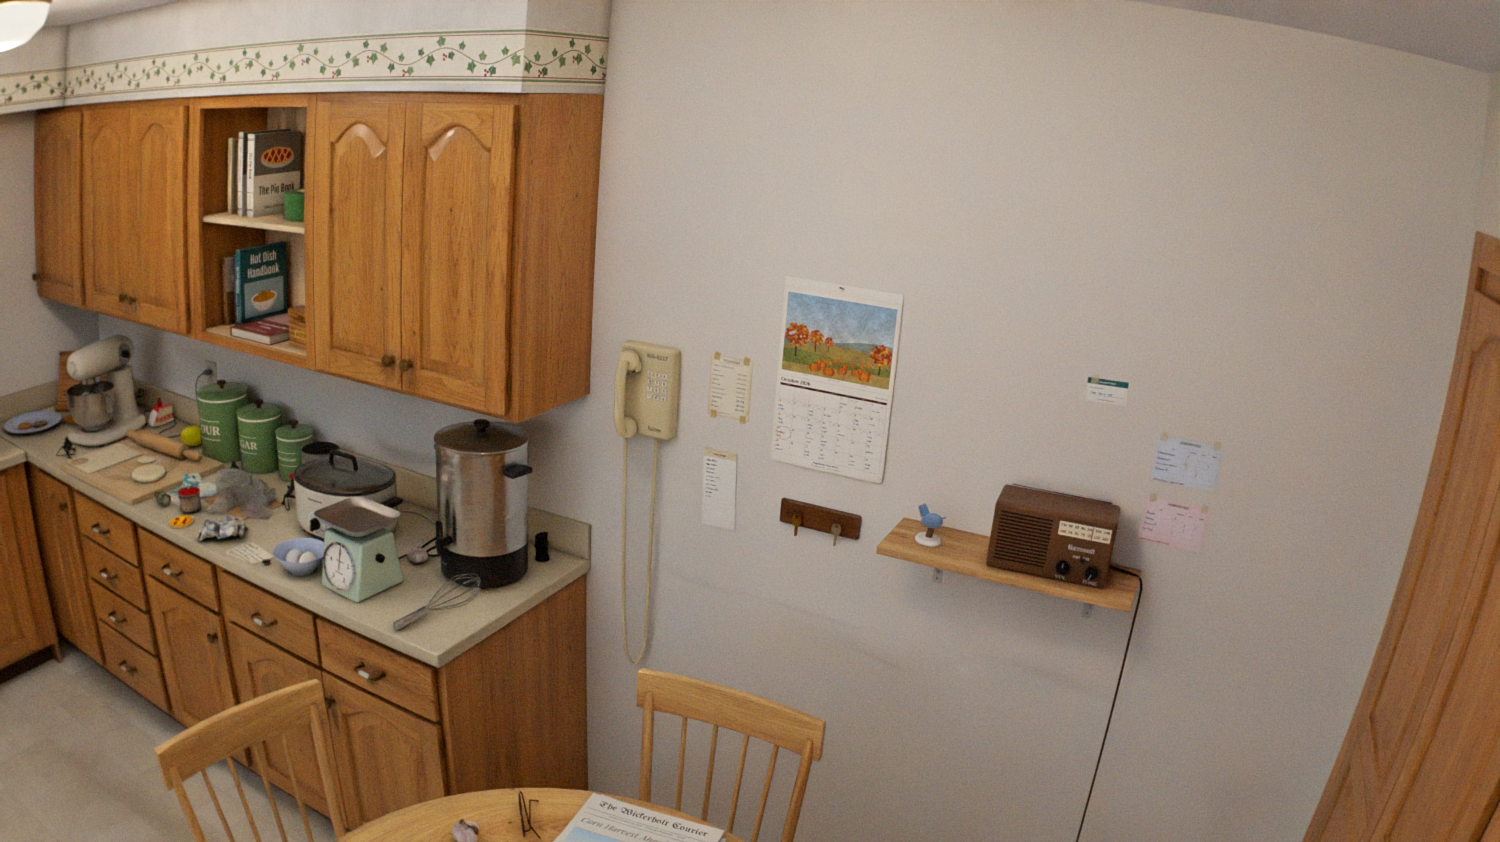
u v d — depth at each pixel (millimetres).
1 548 3002
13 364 3314
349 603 2429
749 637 2683
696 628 2745
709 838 1975
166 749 1711
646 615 2760
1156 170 2001
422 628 2365
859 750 2633
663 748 2905
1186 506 2141
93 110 2958
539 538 2756
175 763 1735
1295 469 2021
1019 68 2063
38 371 3442
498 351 2376
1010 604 2365
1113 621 2271
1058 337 2174
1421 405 1871
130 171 2880
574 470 2781
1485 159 1669
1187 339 2059
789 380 2450
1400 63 1723
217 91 2597
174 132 2734
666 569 2736
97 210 3020
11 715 2937
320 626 2457
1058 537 2114
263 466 3133
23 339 3343
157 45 2686
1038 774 2440
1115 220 2062
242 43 2512
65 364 3520
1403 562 1944
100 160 2957
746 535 2609
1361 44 1749
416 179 2361
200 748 1799
